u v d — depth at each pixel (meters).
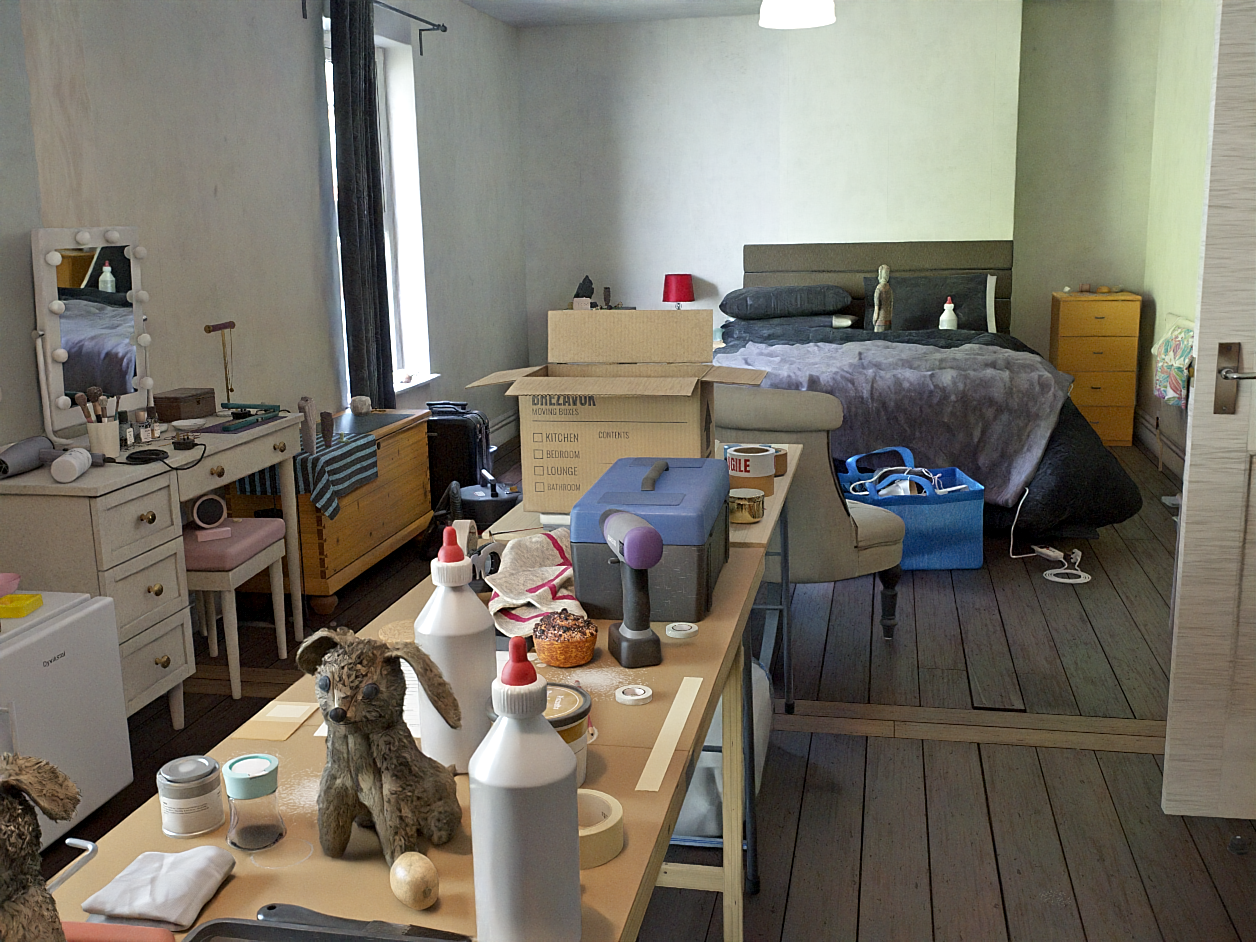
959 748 3.161
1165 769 2.766
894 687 3.573
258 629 4.207
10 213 3.292
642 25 7.482
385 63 6.045
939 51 6.824
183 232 4.098
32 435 3.394
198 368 4.204
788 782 2.998
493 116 7.248
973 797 2.899
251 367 4.553
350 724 1.150
